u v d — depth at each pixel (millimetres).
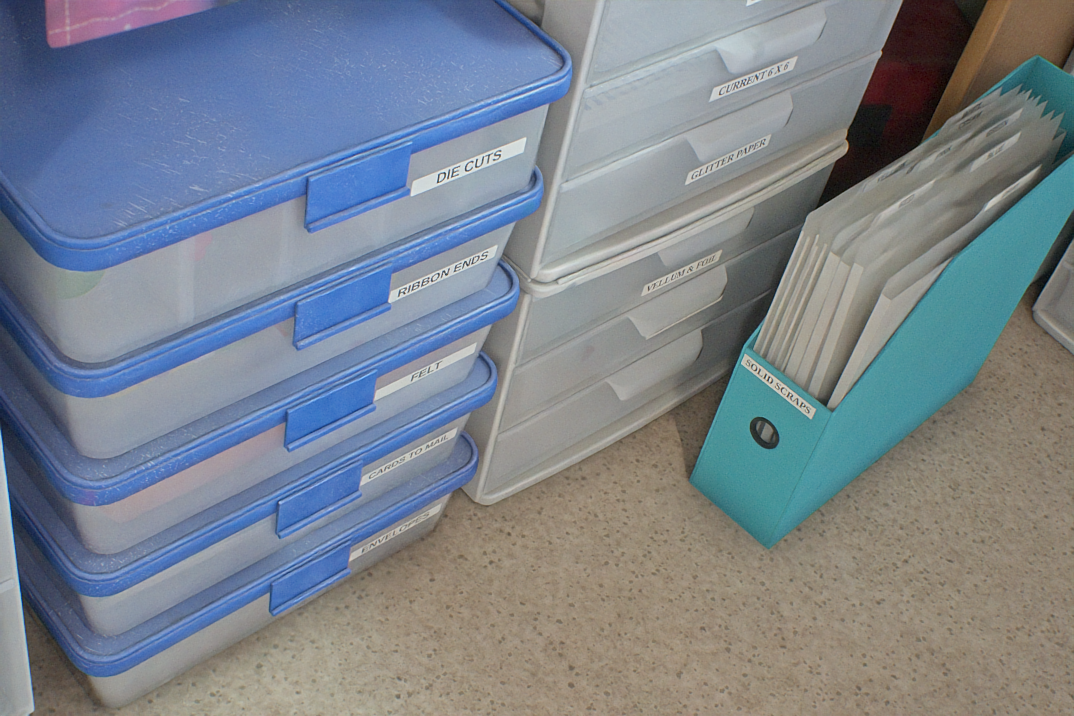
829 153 1234
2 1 830
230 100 807
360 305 884
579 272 1069
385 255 878
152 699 1062
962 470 1384
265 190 763
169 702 1063
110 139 765
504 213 935
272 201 770
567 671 1146
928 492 1355
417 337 966
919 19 1558
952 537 1322
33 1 835
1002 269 1254
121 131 772
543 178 995
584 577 1213
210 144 778
